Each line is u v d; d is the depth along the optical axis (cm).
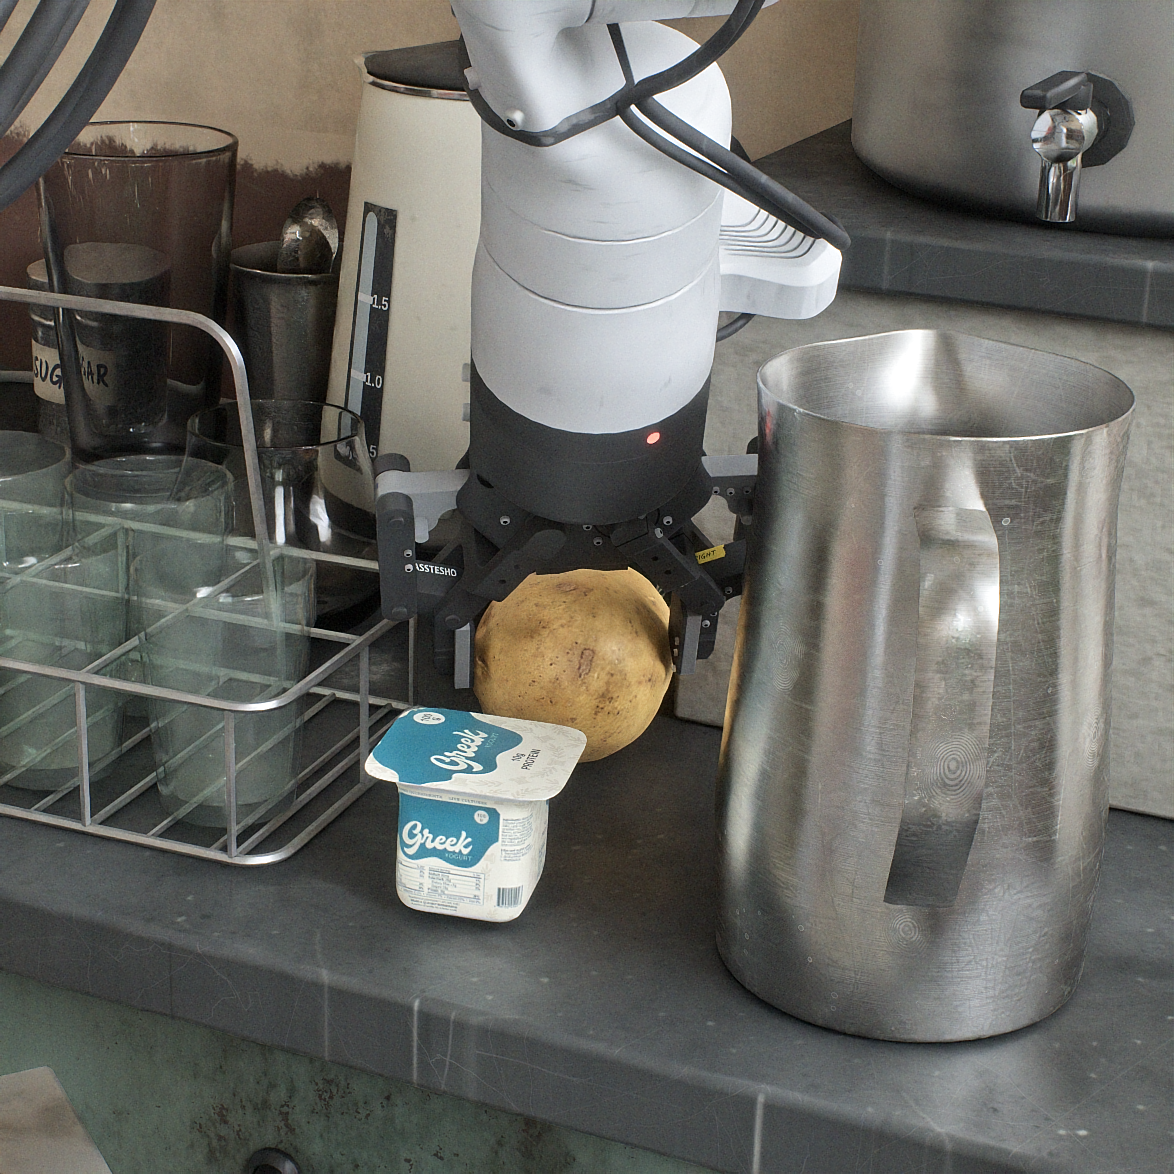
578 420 72.7
